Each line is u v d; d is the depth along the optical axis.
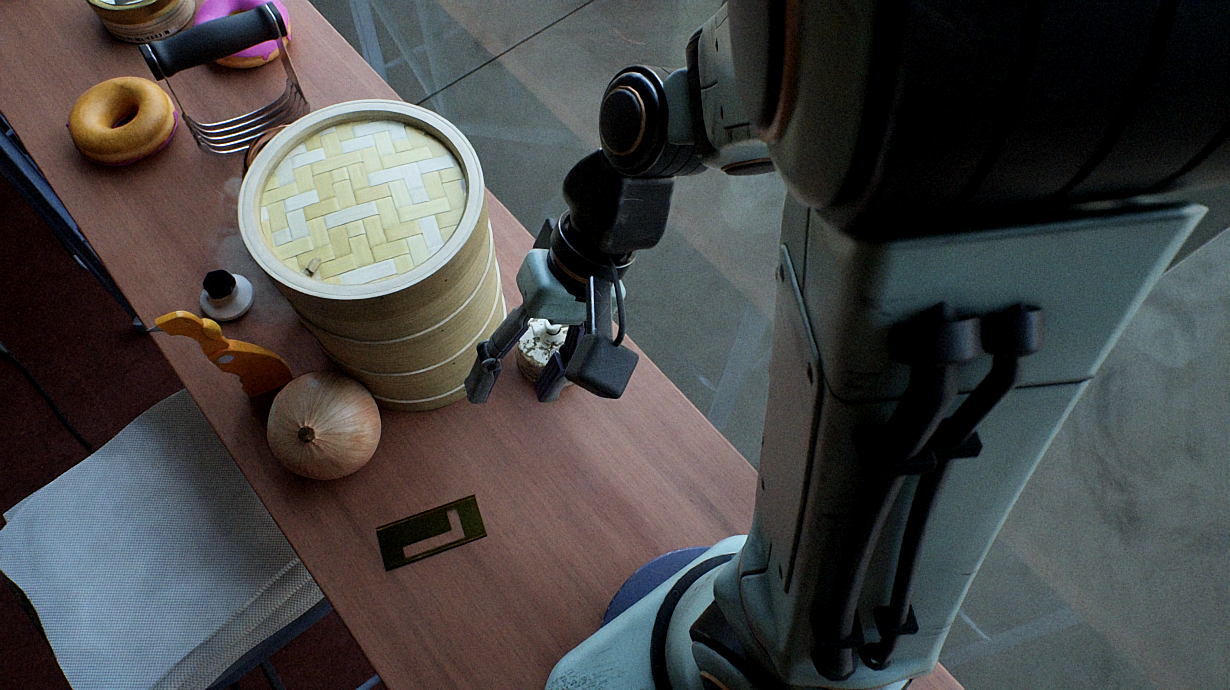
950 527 0.165
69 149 0.789
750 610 0.237
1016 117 0.080
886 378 0.124
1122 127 0.082
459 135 0.538
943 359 0.109
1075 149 0.084
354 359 0.585
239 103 0.819
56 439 1.758
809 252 0.137
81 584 0.798
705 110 0.292
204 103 0.818
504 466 0.654
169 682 0.781
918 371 0.115
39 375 1.825
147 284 0.723
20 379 1.820
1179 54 0.075
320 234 0.507
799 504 0.172
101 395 1.806
